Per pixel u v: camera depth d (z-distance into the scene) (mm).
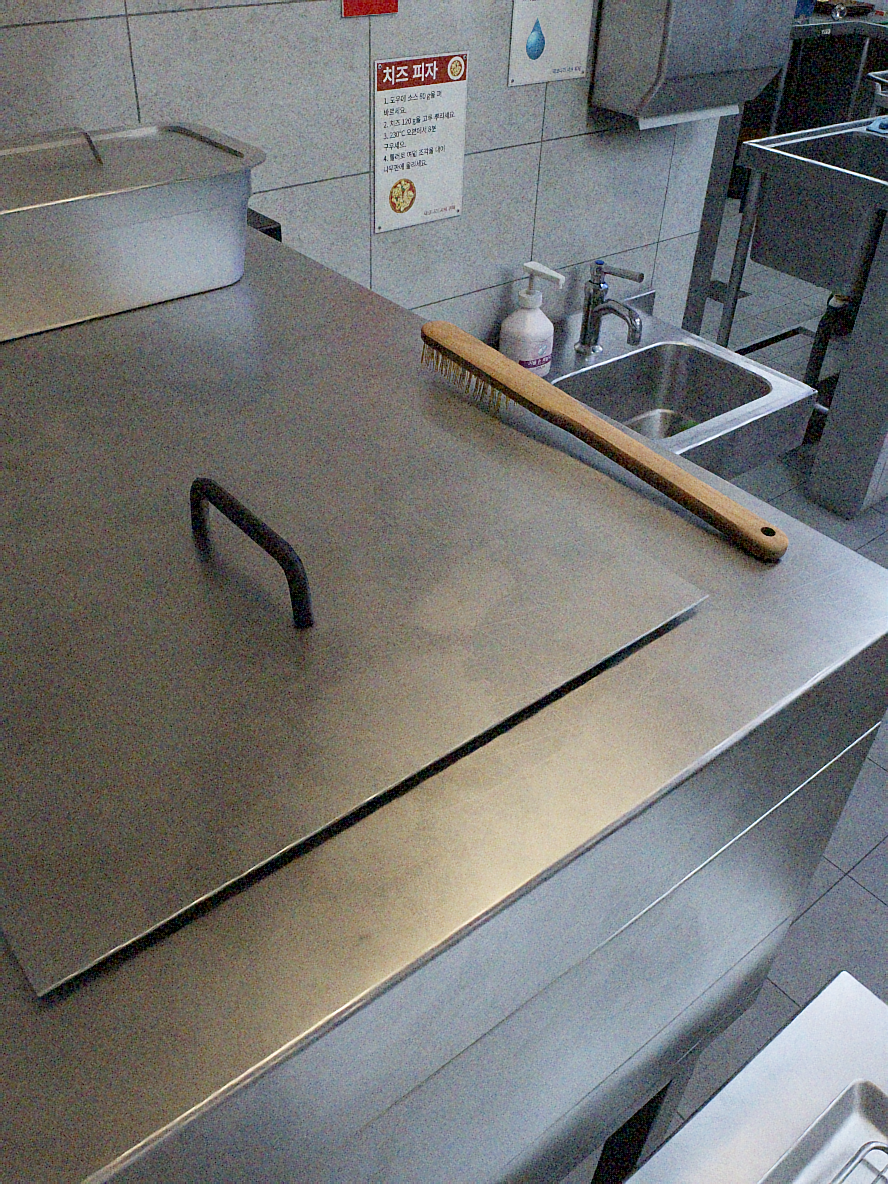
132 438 616
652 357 1652
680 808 425
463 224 1383
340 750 406
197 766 396
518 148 1376
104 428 625
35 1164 282
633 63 1324
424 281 1391
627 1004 531
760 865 560
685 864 469
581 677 457
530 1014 438
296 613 462
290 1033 318
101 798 382
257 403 640
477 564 510
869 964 1709
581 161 1464
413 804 395
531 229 1470
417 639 462
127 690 429
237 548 514
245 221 801
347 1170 396
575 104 1400
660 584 501
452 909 357
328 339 741
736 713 441
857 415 2686
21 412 639
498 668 448
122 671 438
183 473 570
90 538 517
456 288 1436
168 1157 297
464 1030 397
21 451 600
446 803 396
